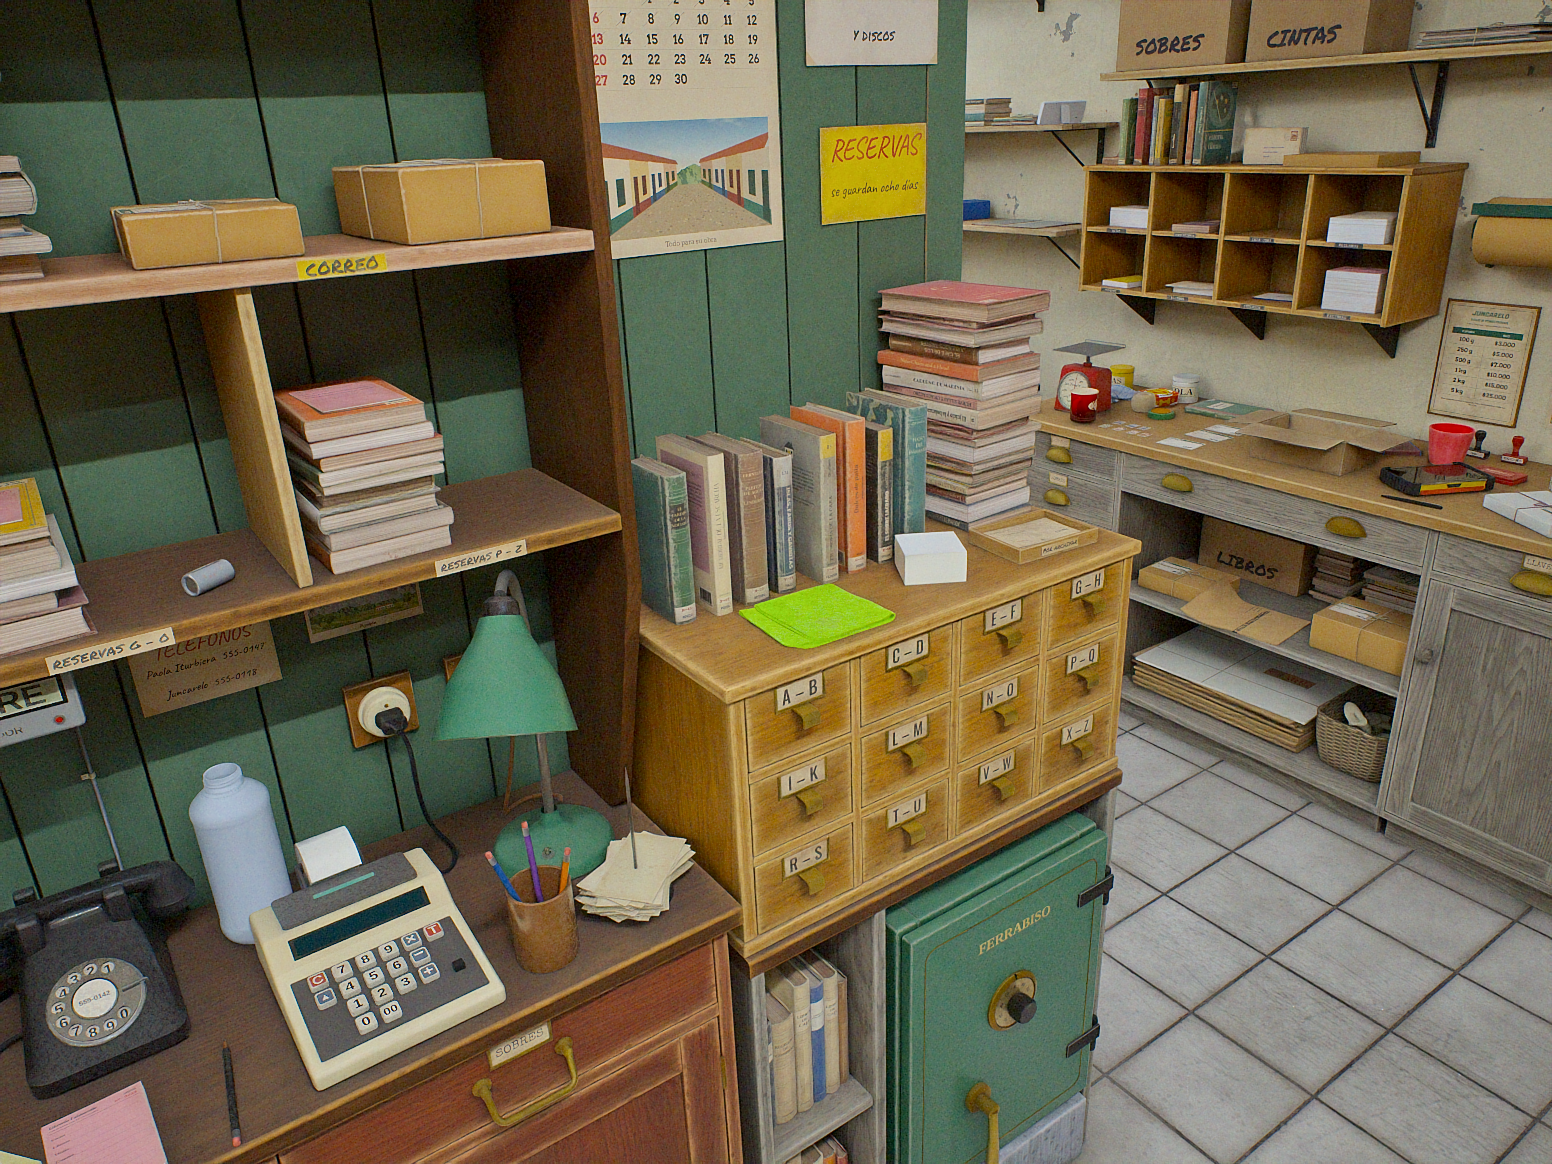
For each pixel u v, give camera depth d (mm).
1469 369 3020
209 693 1346
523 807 1592
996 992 1733
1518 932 2599
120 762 1314
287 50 1202
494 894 1413
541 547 1260
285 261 1023
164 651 1302
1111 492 3385
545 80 1189
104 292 949
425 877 1328
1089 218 3609
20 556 1000
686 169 1508
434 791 1566
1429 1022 2359
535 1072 1276
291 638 1388
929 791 1557
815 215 1655
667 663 1411
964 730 1563
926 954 1602
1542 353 2873
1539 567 2451
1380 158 2854
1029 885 1704
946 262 1828
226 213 1002
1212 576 3388
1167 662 3502
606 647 1445
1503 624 2552
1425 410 3148
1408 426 3198
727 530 1437
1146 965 2548
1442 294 3036
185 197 1187
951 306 1639
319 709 1435
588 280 1223
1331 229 2963
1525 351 2898
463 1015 1202
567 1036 1288
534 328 1379
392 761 1516
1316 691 3293
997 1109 1762
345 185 1204
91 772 1288
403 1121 1189
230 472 1291
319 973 1214
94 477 1214
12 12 1062
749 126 1544
